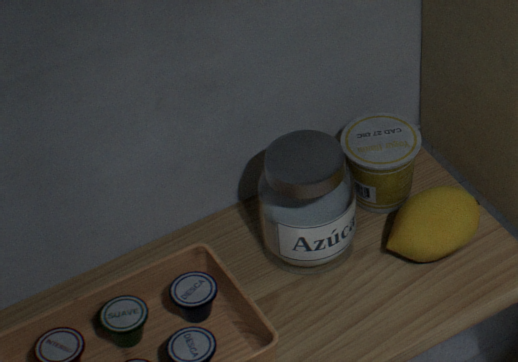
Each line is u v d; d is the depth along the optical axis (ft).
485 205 4.677
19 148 3.360
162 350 3.501
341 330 3.573
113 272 3.717
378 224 3.863
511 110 3.711
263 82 3.728
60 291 3.664
